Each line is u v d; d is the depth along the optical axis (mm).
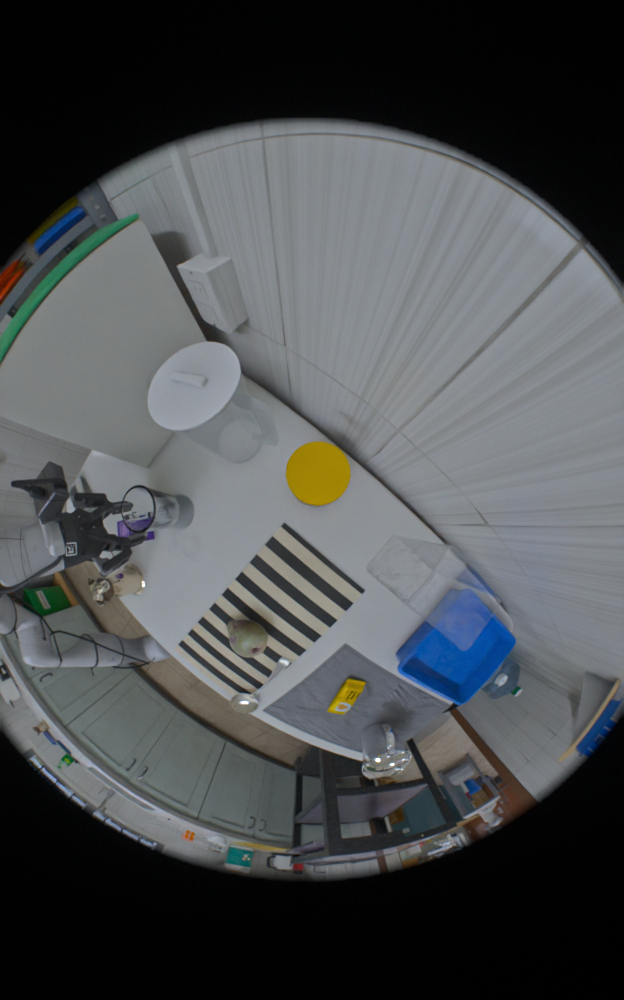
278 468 446
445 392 174
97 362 188
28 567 127
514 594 358
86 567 1144
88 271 79
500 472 190
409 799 388
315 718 400
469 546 392
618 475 57
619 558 71
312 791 759
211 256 161
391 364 196
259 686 407
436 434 234
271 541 433
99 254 71
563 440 98
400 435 295
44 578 907
